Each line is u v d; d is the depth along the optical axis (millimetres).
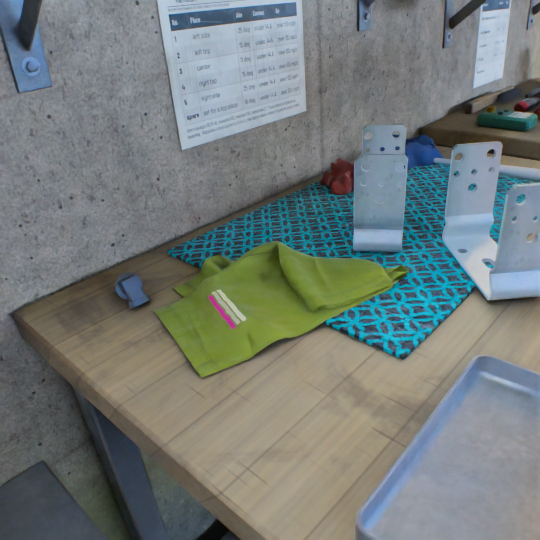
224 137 749
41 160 558
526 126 1065
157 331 513
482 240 617
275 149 840
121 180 642
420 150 899
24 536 569
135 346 494
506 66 1491
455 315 500
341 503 325
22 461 653
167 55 634
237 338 479
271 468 354
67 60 546
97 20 556
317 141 919
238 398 418
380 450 360
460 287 536
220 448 373
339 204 773
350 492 332
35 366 628
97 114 592
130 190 656
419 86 1135
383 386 418
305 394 416
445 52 1180
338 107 935
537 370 420
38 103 537
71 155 583
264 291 547
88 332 522
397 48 1023
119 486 686
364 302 524
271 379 435
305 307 519
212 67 692
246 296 532
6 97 510
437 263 586
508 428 365
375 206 585
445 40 1153
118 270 641
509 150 1058
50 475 648
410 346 454
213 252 657
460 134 1119
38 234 581
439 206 736
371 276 551
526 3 1472
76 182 597
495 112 1129
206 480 350
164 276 618
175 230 731
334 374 435
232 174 783
